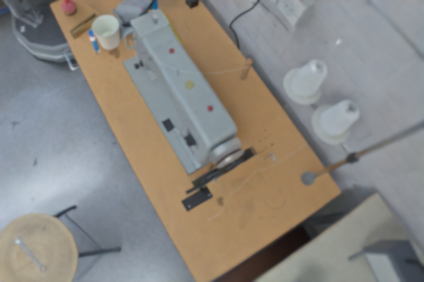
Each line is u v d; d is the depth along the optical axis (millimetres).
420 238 860
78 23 1273
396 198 884
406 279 681
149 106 1127
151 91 1150
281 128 1099
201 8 1305
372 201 898
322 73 721
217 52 1220
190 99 850
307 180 1013
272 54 1173
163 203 997
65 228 1156
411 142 746
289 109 1245
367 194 1009
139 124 1103
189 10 1300
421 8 576
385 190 915
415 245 845
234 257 930
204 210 989
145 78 1171
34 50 1883
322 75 719
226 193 1010
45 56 1889
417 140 726
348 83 871
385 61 716
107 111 1122
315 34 906
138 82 1164
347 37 795
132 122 1106
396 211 907
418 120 699
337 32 820
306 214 980
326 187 1014
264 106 1132
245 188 1016
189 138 909
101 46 1229
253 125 1103
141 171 1038
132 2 1272
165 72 885
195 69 888
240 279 1385
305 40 961
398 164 820
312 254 841
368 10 694
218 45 1233
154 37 924
